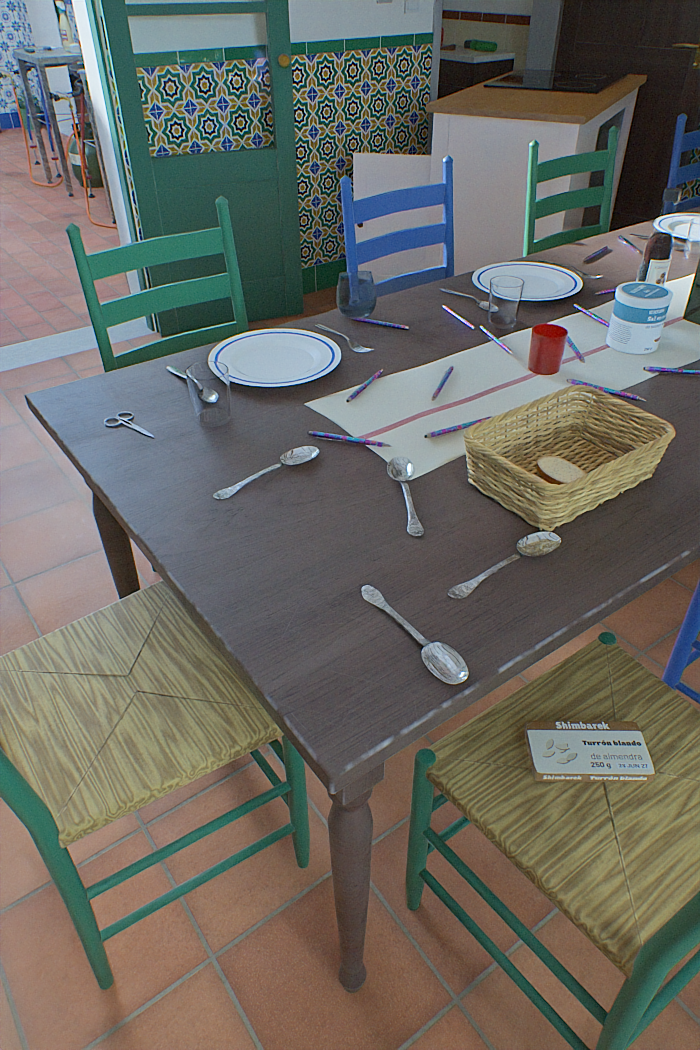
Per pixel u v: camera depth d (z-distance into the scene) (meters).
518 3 4.344
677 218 2.183
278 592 0.939
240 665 0.846
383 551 1.003
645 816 1.019
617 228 4.156
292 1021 1.222
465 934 1.327
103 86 2.874
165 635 1.292
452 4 4.722
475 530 1.039
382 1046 1.194
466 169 3.118
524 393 1.361
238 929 1.335
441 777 1.069
